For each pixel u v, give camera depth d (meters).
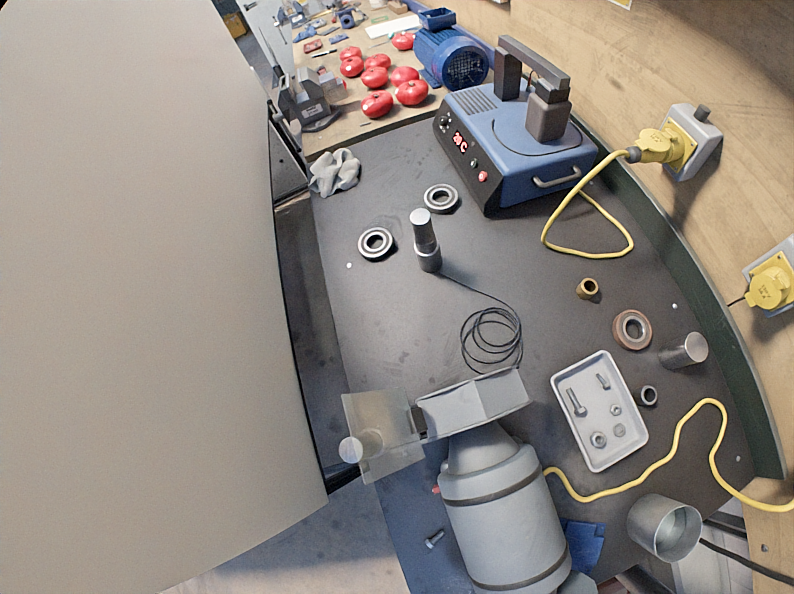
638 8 0.291
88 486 0.142
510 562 0.235
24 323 0.132
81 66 0.197
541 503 0.267
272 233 0.784
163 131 0.393
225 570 1.147
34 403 0.123
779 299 0.219
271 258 0.723
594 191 0.601
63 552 0.089
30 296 0.142
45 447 0.119
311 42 1.249
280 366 0.573
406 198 0.683
